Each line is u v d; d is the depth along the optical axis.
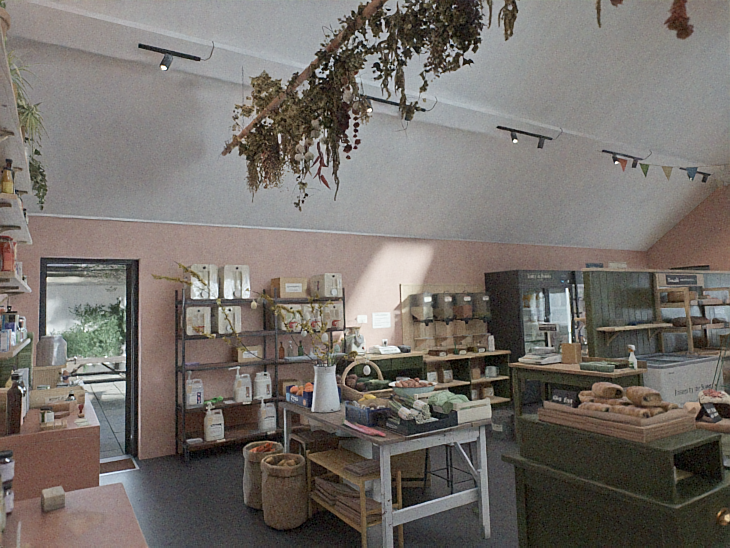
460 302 7.623
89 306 12.535
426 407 3.011
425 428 2.952
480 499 3.173
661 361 5.181
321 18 4.358
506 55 5.340
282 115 3.617
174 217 5.521
